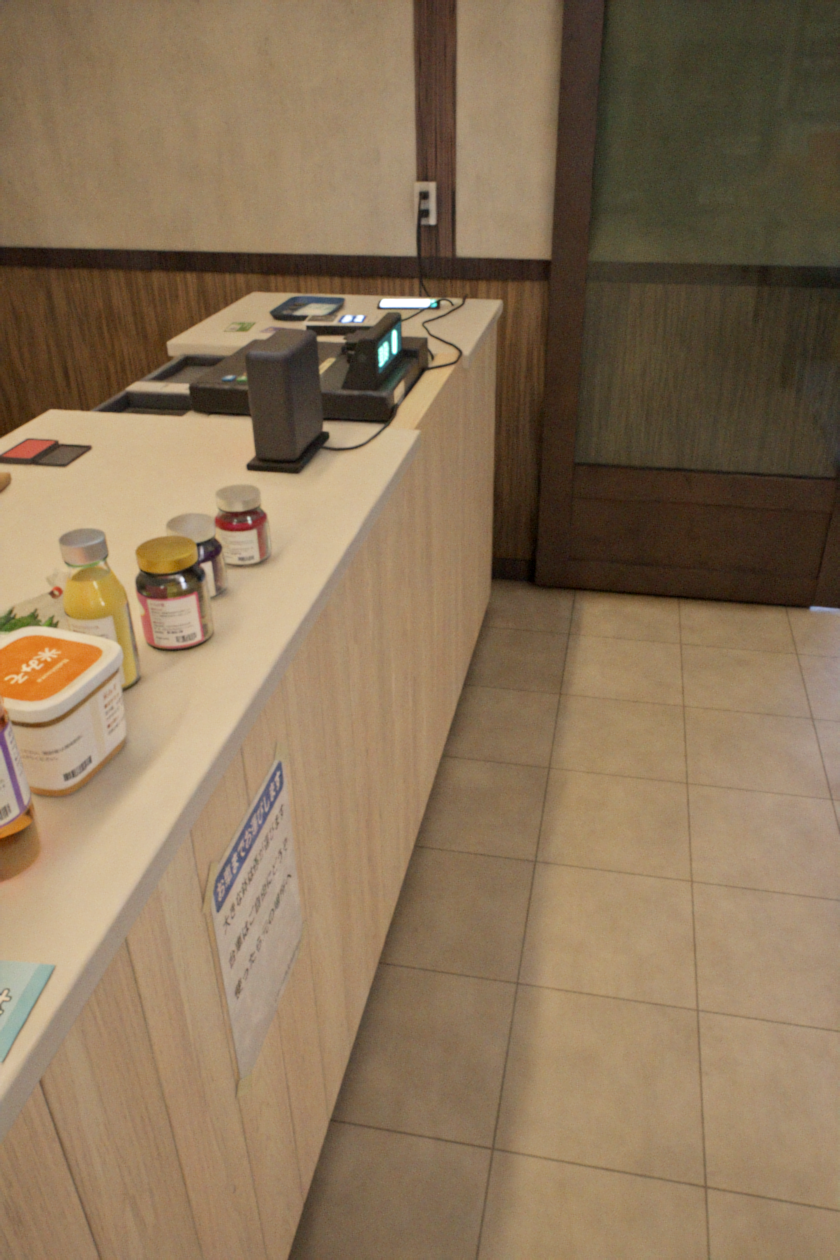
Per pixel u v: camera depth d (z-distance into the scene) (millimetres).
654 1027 1588
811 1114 1455
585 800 2076
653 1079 1507
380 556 1415
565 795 2091
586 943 1740
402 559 1568
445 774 2156
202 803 811
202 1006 884
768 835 1978
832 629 2688
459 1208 1340
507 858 1927
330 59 2352
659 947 1731
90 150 2566
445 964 1702
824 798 2075
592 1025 1592
